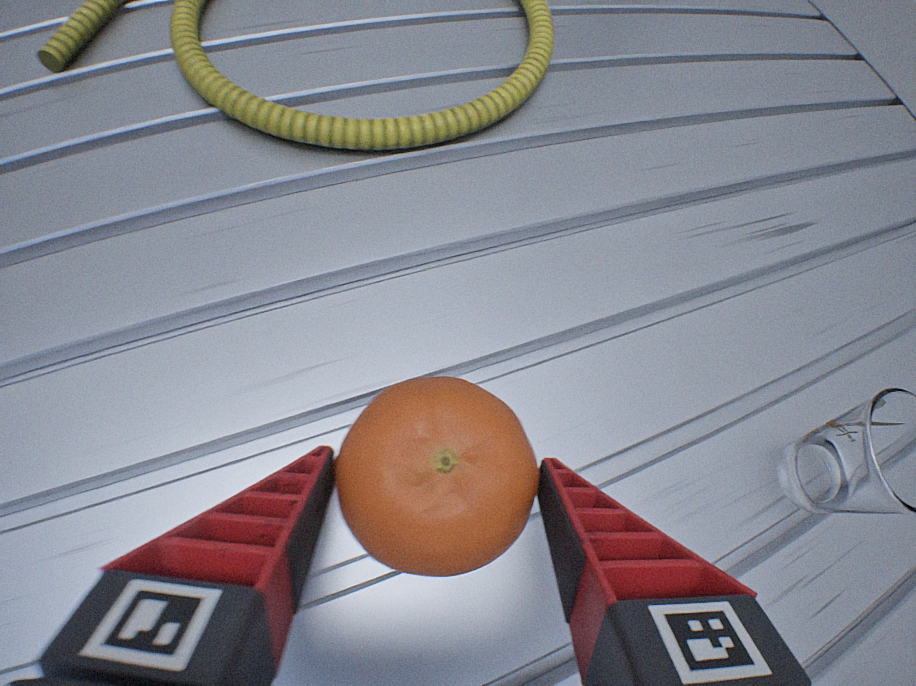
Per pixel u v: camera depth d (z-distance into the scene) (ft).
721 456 0.674
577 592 0.373
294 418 0.604
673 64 1.037
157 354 0.602
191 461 0.595
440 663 0.518
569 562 0.391
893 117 1.166
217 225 0.689
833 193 0.962
